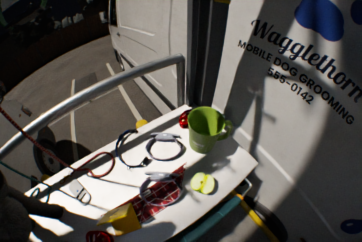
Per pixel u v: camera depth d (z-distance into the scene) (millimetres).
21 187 657
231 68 625
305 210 471
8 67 4059
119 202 396
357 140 196
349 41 134
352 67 161
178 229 345
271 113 541
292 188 543
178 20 758
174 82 1219
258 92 556
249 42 473
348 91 201
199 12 356
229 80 680
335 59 208
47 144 1516
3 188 72
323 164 353
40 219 287
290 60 361
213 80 573
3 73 3887
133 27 1412
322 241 327
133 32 1465
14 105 907
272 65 436
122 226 337
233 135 856
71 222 319
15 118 893
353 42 122
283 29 323
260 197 848
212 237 859
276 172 628
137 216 369
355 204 178
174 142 554
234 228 890
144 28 1188
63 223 308
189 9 332
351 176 219
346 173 244
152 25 1042
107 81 394
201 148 476
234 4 421
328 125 304
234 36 517
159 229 345
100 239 297
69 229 299
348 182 232
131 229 333
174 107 1478
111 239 304
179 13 716
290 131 480
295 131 455
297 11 238
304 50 296
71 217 332
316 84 307
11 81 4789
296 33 290
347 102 215
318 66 275
